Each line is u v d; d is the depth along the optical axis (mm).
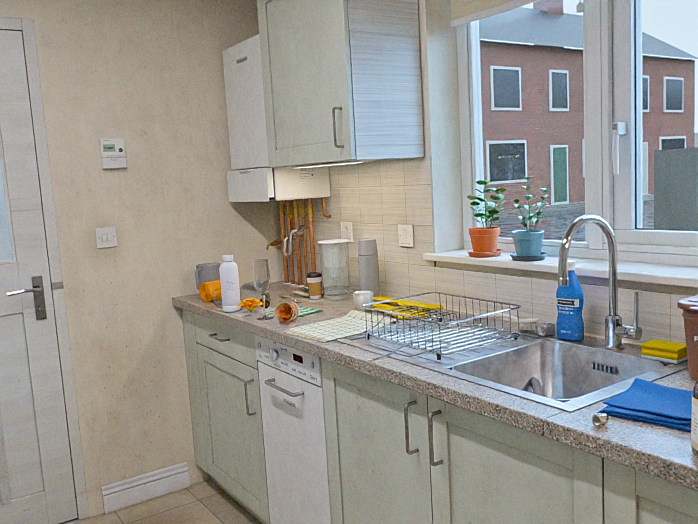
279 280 3350
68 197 2763
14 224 2657
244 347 2545
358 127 2260
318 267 3134
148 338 2995
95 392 2881
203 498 3018
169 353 3055
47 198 2718
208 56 3058
